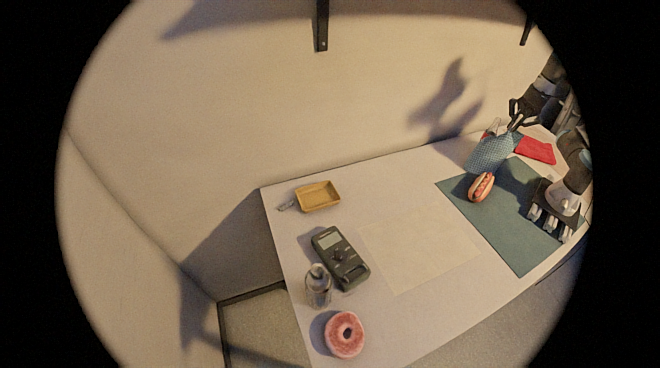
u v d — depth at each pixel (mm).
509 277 571
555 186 680
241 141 674
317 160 836
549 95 572
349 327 489
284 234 672
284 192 784
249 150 705
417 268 599
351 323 491
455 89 839
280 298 1403
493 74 854
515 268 585
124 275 577
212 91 550
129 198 653
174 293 843
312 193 776
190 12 421
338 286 569
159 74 477
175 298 837
